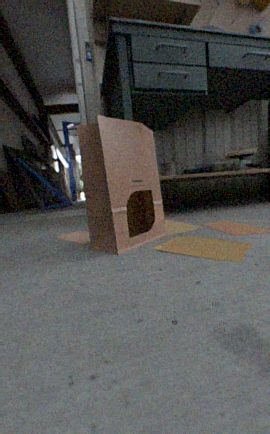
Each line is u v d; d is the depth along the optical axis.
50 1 3.616
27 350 0.199
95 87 1.526
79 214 1.764
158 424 0.126
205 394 0.142
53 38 4.429
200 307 0.245
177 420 0.128
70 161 9.189
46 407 0.143
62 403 0.145
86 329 0.223
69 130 9.787
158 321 0.226
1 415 0.140
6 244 0.736
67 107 7.185
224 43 1.008
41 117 7.075
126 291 0.301
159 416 0.131
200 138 1.795
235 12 1.685
